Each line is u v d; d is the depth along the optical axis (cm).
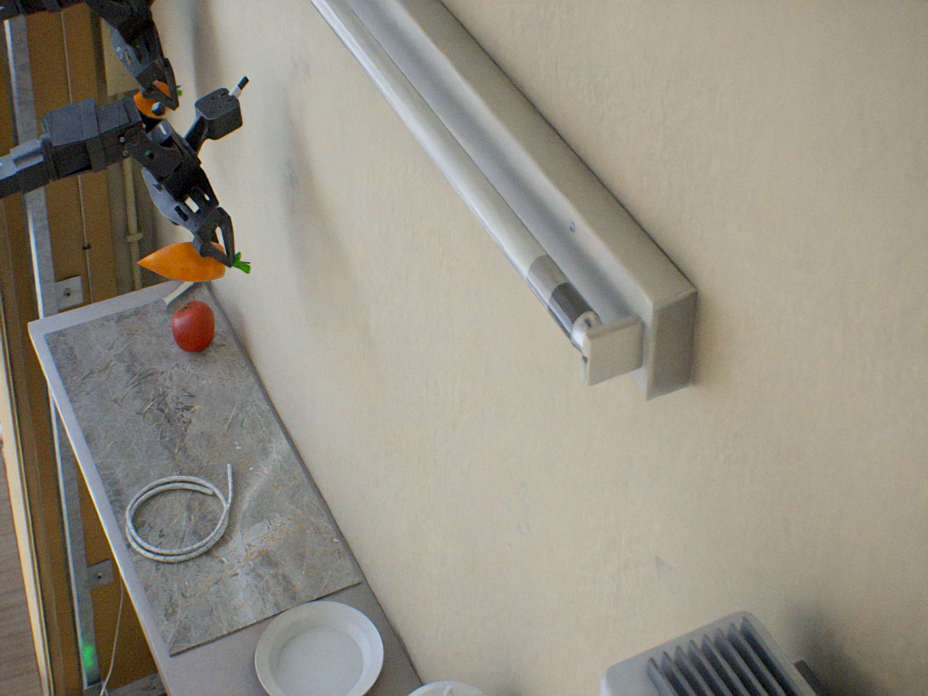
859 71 99.8
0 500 221.4
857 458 107.5
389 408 190.3
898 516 104.6
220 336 246.4
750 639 114.0
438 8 153.6
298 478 223.8
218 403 235.1
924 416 100.3
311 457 223.5
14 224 274.3
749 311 116.1
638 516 137.8
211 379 239.0
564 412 147.2
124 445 228.2
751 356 117.0
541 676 163.7
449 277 166.1
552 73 136.9
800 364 111.5
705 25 114.4
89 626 304.2
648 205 126.4
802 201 107.7
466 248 160.6
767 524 119.3
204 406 234.6
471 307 162.3
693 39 116.1
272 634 201.1
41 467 296.4
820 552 113.6
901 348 101.1
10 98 259.8
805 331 110.2
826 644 115.1
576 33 131.8
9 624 205.1
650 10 120.7
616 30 125.8
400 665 200.0
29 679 198.6
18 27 249.8
